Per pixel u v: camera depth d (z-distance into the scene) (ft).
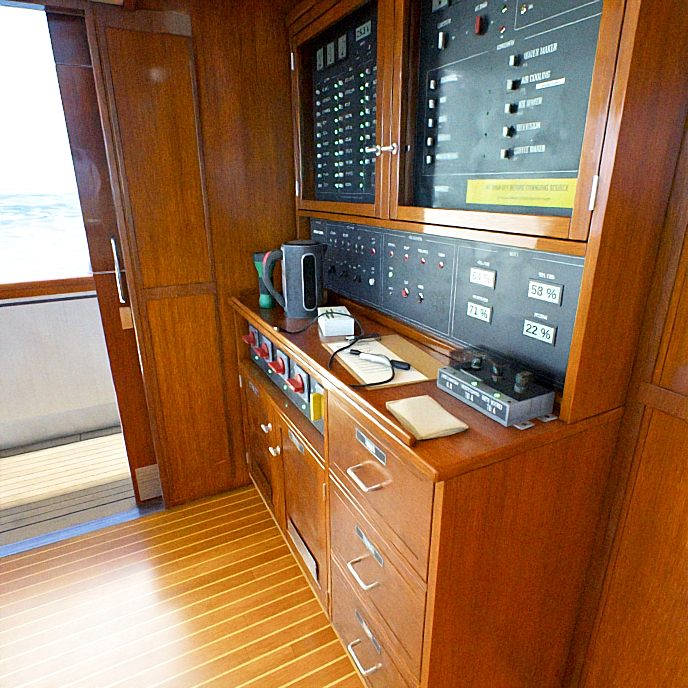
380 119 3.965
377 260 4.671
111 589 5.194
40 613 4.900
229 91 5.297
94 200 5.199
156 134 5.089
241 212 5.760
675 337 2.640
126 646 4.545
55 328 7.816
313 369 3.601
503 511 2.693
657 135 2.344
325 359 3.787
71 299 7.795
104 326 5.632
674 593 2.876
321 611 4.915
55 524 6.194
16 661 4.398
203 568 5.478
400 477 2.767
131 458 6.271
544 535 2.988
